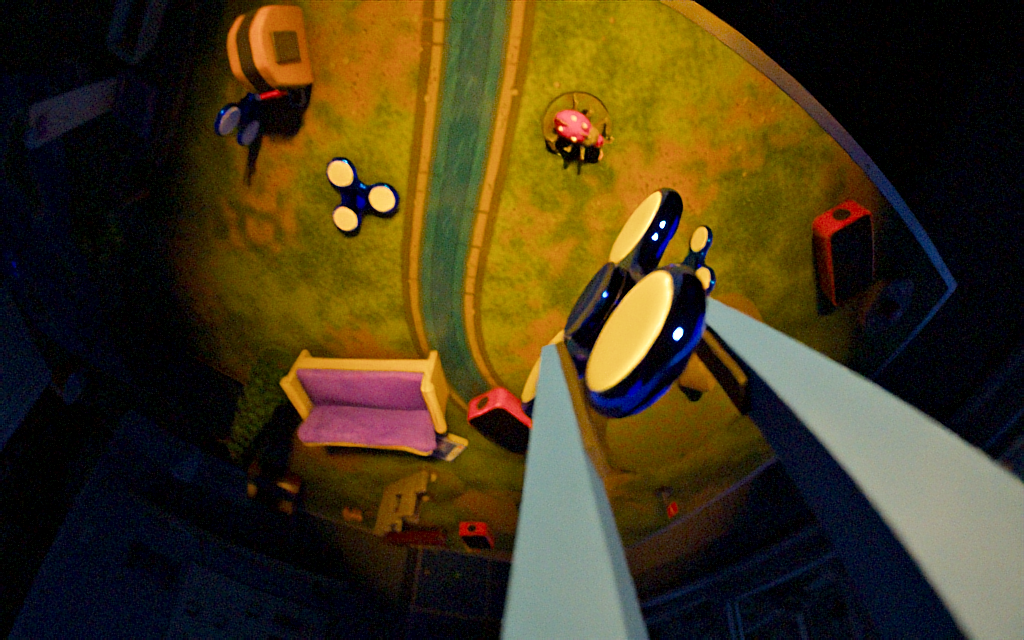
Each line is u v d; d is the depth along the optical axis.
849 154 0.283
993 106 0.542
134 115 0.274
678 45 0.253
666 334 0.053
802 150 0.291
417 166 0.330
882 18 0.714
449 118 0.303
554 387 0.072
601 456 0.059
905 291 0.357
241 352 0.498
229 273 0.411
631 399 0.056
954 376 0.690
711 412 0.461
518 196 0.345
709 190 0.328
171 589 1.281
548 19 0.251
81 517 1.198
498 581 1.789
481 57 0.271
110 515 1.332
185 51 0.249
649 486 0.677
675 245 0.366
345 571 1.861
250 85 0.230
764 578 1.115
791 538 1.008
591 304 0.092
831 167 0.296
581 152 0.299
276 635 1.399
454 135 0.312
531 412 0.102
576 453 0.055
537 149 0.317
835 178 0.302
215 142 0.310
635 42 0.256
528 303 0.419
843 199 0.314
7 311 1.161
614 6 0.240
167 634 1.080
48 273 0.419
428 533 0.821
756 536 1.224
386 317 0.441
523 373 0.488
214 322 0.464
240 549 1.441
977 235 0.646
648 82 0.275
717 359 0.062
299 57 0.248
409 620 1.471
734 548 1.295
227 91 0.279
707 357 0.067
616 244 0.110
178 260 0.400
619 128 0.301
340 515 0.862
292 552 1.803
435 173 0.334
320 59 0.269
